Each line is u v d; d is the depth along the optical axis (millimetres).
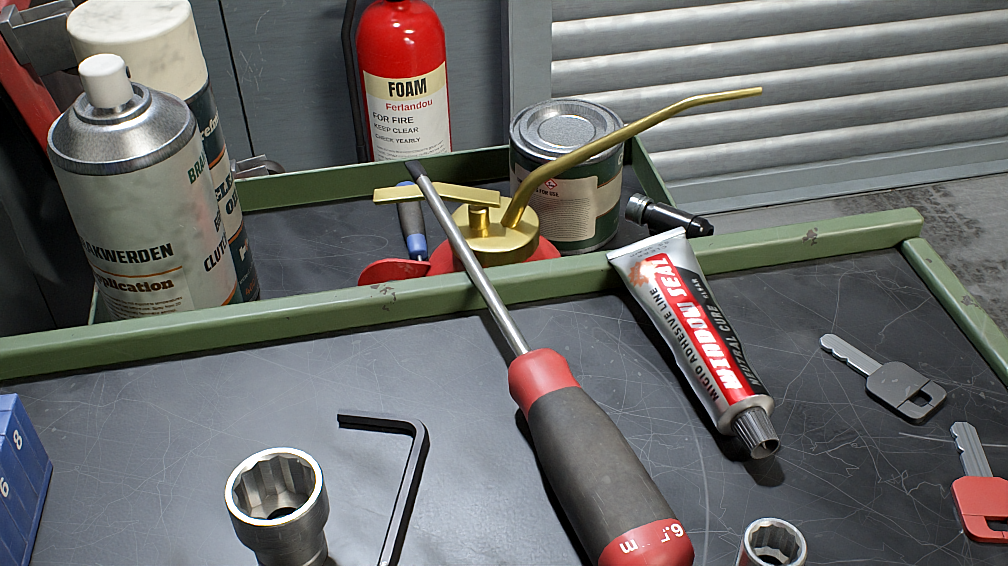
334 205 726
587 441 338
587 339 416
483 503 354
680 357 386
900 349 408
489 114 1869
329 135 1830
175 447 376
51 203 946
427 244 690
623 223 704
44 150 768
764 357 406
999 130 2076
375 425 380
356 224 709
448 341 416
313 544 325
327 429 381
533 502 354
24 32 705
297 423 384
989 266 1889
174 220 449
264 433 380
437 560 337
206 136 558
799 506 351
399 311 424
